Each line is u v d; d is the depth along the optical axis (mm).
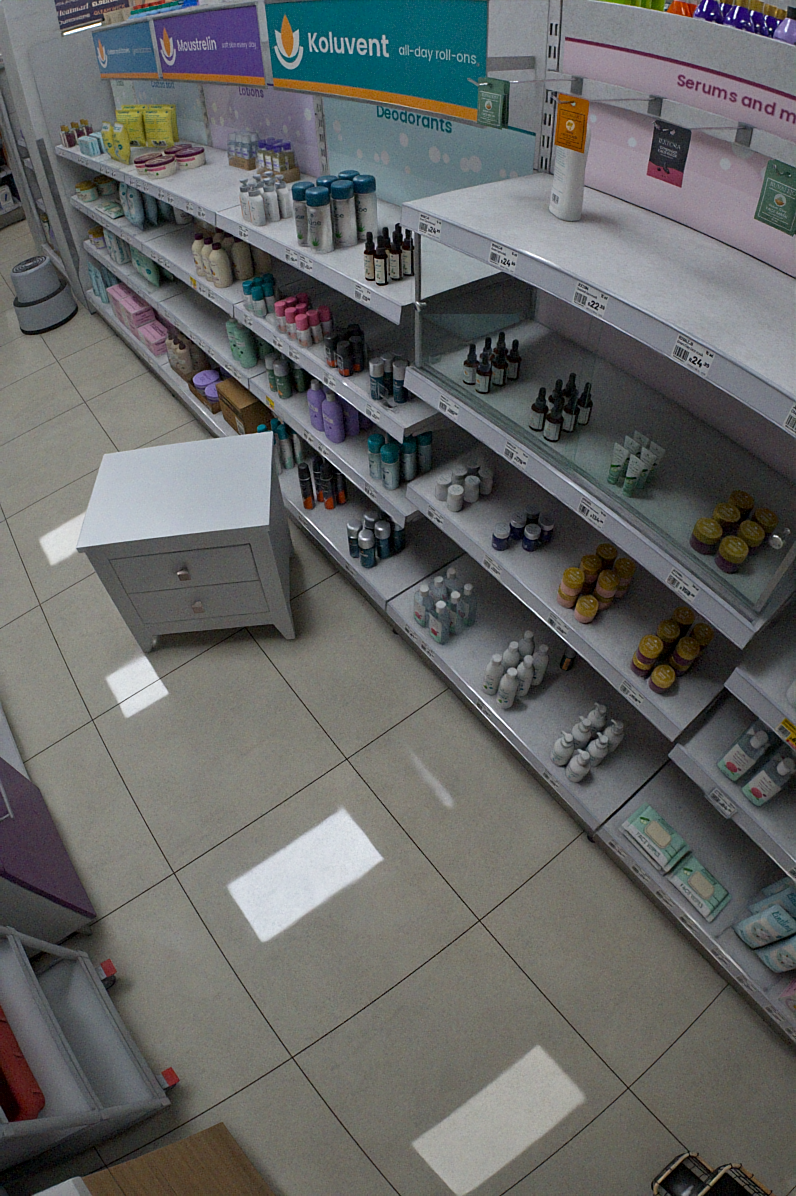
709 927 1334
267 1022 1423
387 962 1511
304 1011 1440
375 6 1032
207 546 1731
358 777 1828
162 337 2869
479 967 1491
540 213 1014
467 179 1368
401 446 1734
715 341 741
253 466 1813
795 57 634
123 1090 1161
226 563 1792
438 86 1069
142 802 1795
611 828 1510
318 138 1710
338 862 1679
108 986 1456
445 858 1673
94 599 2264
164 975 1494
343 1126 1260
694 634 1226
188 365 2696
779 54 651
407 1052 1370
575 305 872
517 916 1565
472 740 1882
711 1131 1163
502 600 1949
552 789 1718
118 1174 673
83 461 2757
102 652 2122
